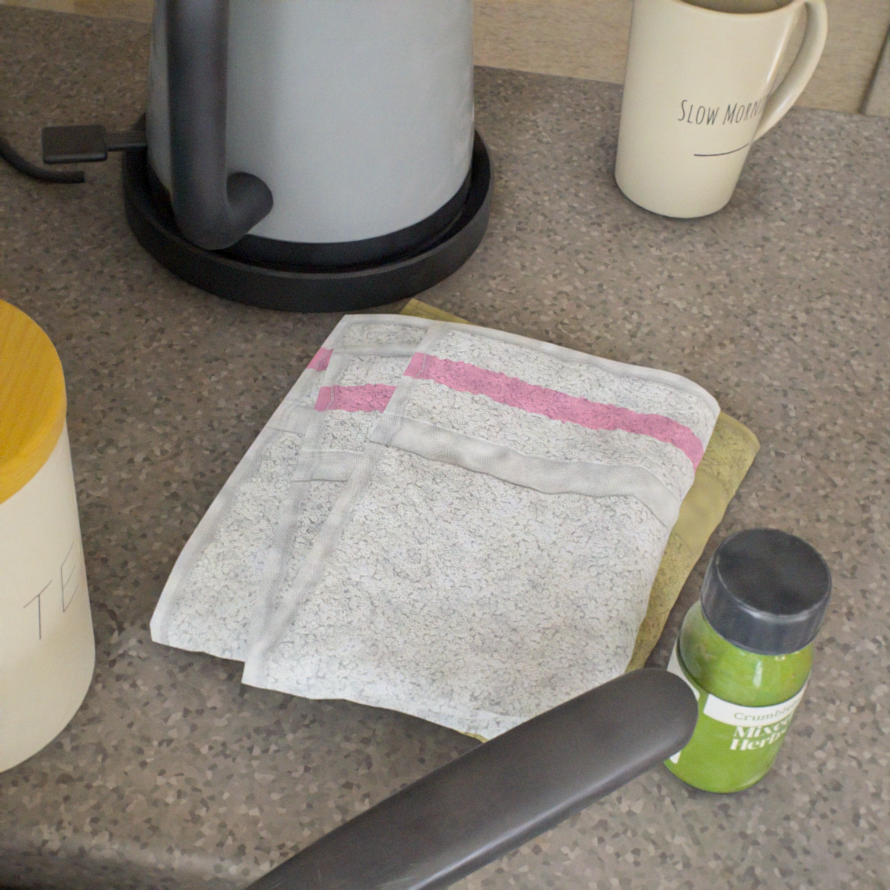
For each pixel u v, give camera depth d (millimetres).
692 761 517
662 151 734
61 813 506
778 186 791
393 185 669
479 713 504
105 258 708
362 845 425
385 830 427
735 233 759
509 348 637
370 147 651
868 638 585
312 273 690
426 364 627
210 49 551
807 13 741
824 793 534
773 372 688
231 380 657
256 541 571
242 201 636
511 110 821
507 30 1327
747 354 696
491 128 808
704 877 508
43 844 500
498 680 507
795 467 647
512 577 550
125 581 576
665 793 529
